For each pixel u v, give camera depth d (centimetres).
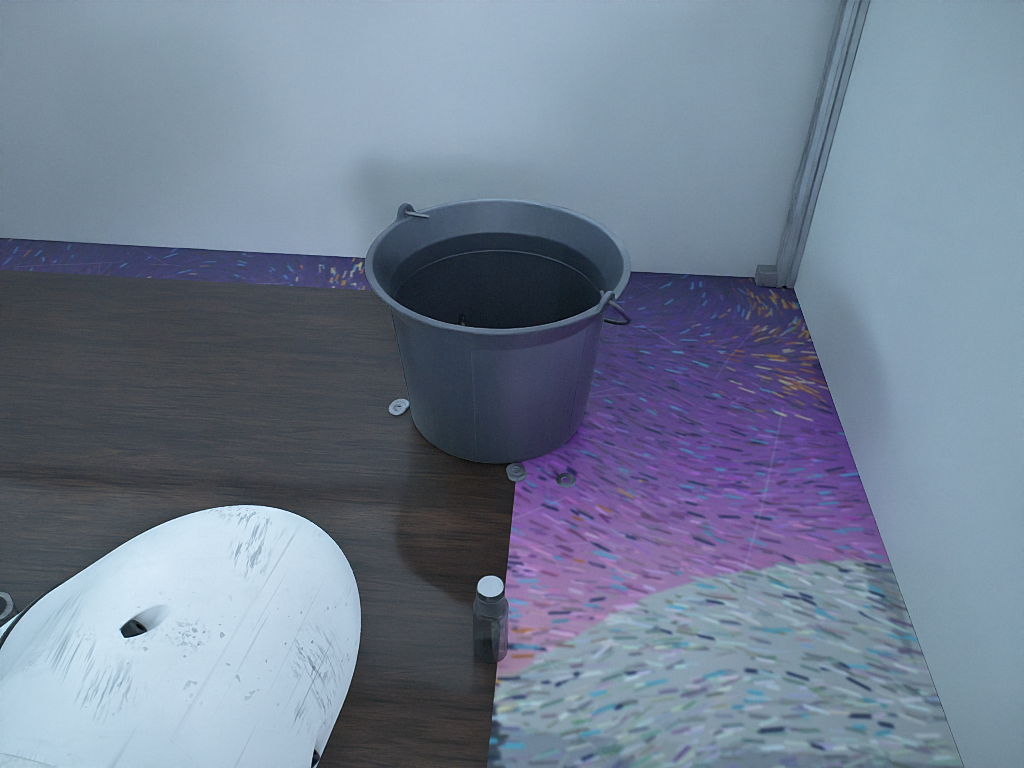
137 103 131.0
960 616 78.3
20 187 141.5
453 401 99.3
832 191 122.3
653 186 133.1
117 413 112.0
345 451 106.9
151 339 125.1
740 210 134.5
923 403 88.3
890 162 101.2
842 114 120.1
